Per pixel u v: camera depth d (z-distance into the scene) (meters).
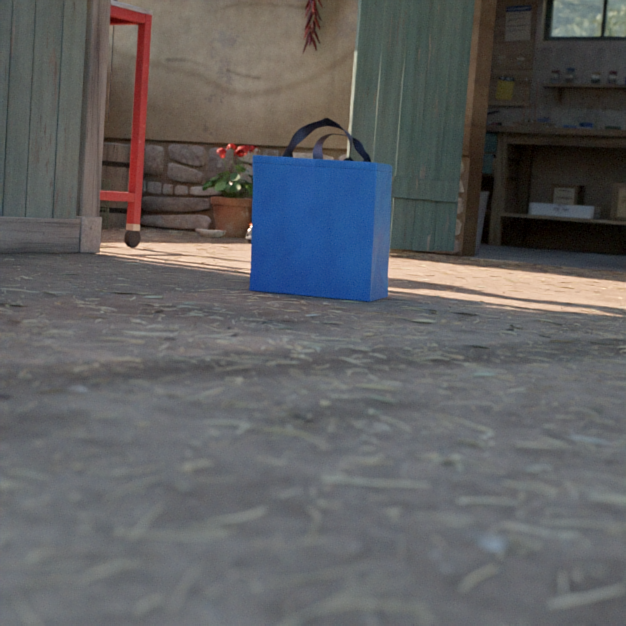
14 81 3.682
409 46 5.764
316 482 0.995
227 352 1.768
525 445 1.220
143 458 1.030
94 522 0.825
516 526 0.887
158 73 7.065
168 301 2.510
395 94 5.740
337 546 0.813
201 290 2.832
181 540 0.798
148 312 2.258
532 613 0.706
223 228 6.549
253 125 6.762
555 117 9.202
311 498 0.940
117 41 7.203
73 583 0.697
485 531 0.880
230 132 6.840
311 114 6.576
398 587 0.736
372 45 5.603
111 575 0.716
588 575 0.791
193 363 1.623
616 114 8.972
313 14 6.541
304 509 0.904
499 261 5.984
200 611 0.667
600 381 1.750
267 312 2.433
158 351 1.721
